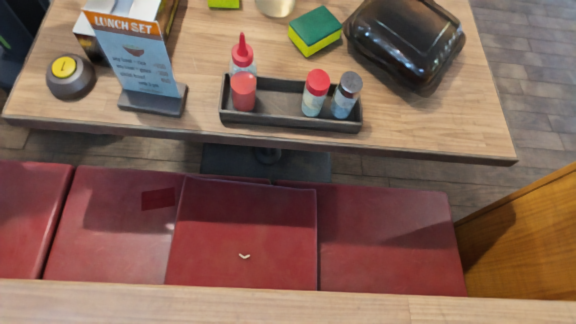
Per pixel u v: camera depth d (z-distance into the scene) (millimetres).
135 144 1262
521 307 247
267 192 731
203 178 731
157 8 532
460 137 583
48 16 585
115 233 704
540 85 1660
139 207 733
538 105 1601
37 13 1050
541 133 1529
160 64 466
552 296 610
